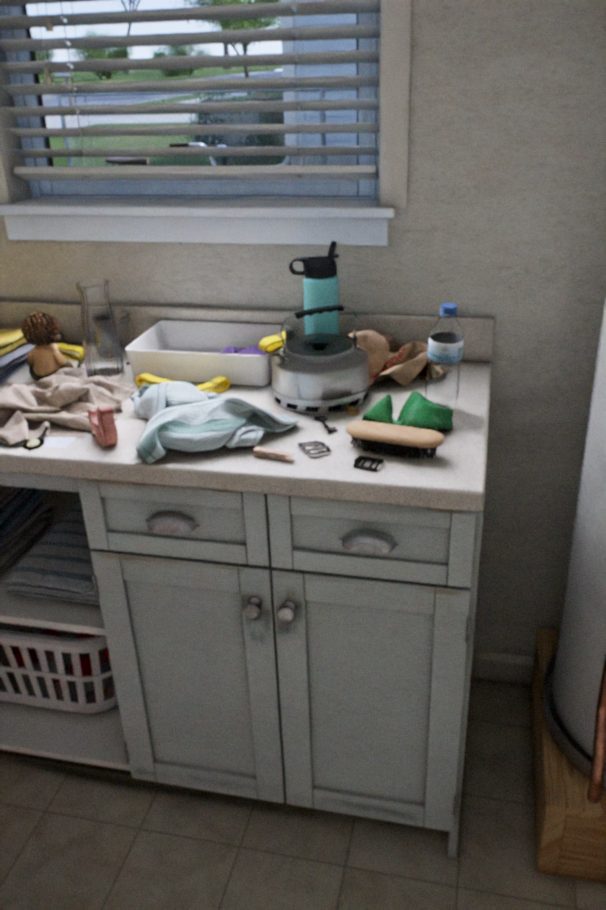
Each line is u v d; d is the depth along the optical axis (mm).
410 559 1339
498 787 1815
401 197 1619
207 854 1686
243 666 1533
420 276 1696
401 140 1571
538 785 1713
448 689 1435
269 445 1390
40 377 1688
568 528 1885
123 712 1653
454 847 1645
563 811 1533
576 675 1579
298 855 1677
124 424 1489
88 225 1797
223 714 1604
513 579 1981
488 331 1687
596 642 1494
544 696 1730
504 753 1901
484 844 1687
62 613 1650
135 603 1521
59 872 1660
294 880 1627
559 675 1671
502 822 1733
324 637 1456
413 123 1565
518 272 1648
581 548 1504
